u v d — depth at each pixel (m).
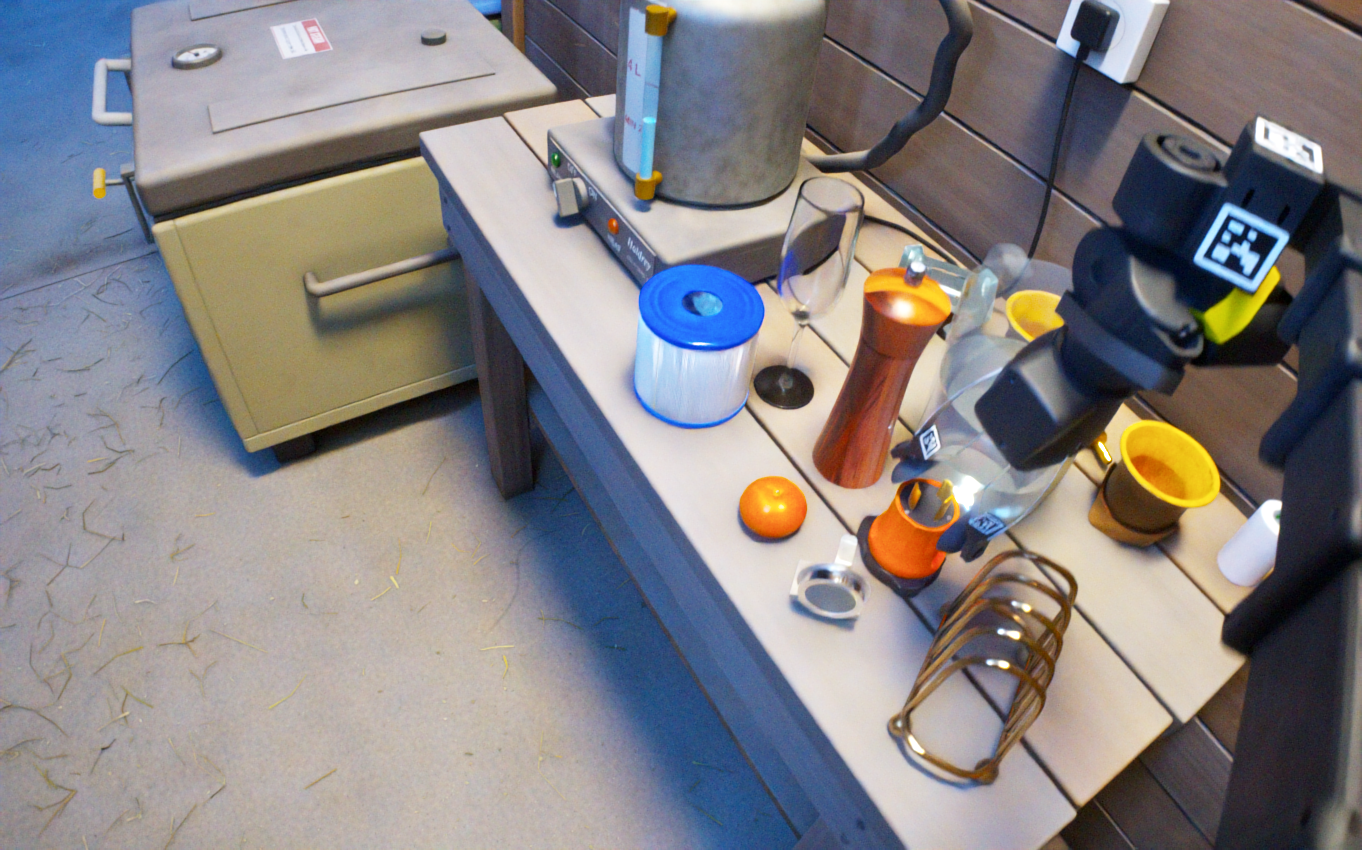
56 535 1.294
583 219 0.922
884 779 0.517
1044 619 0.473
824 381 0.778
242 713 1.140
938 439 0.567
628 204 0.830
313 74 1.180
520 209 0.924
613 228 0.834
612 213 0.837
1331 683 0.135
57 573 1.244
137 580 1.263
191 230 1.033
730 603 0.608
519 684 1.241
